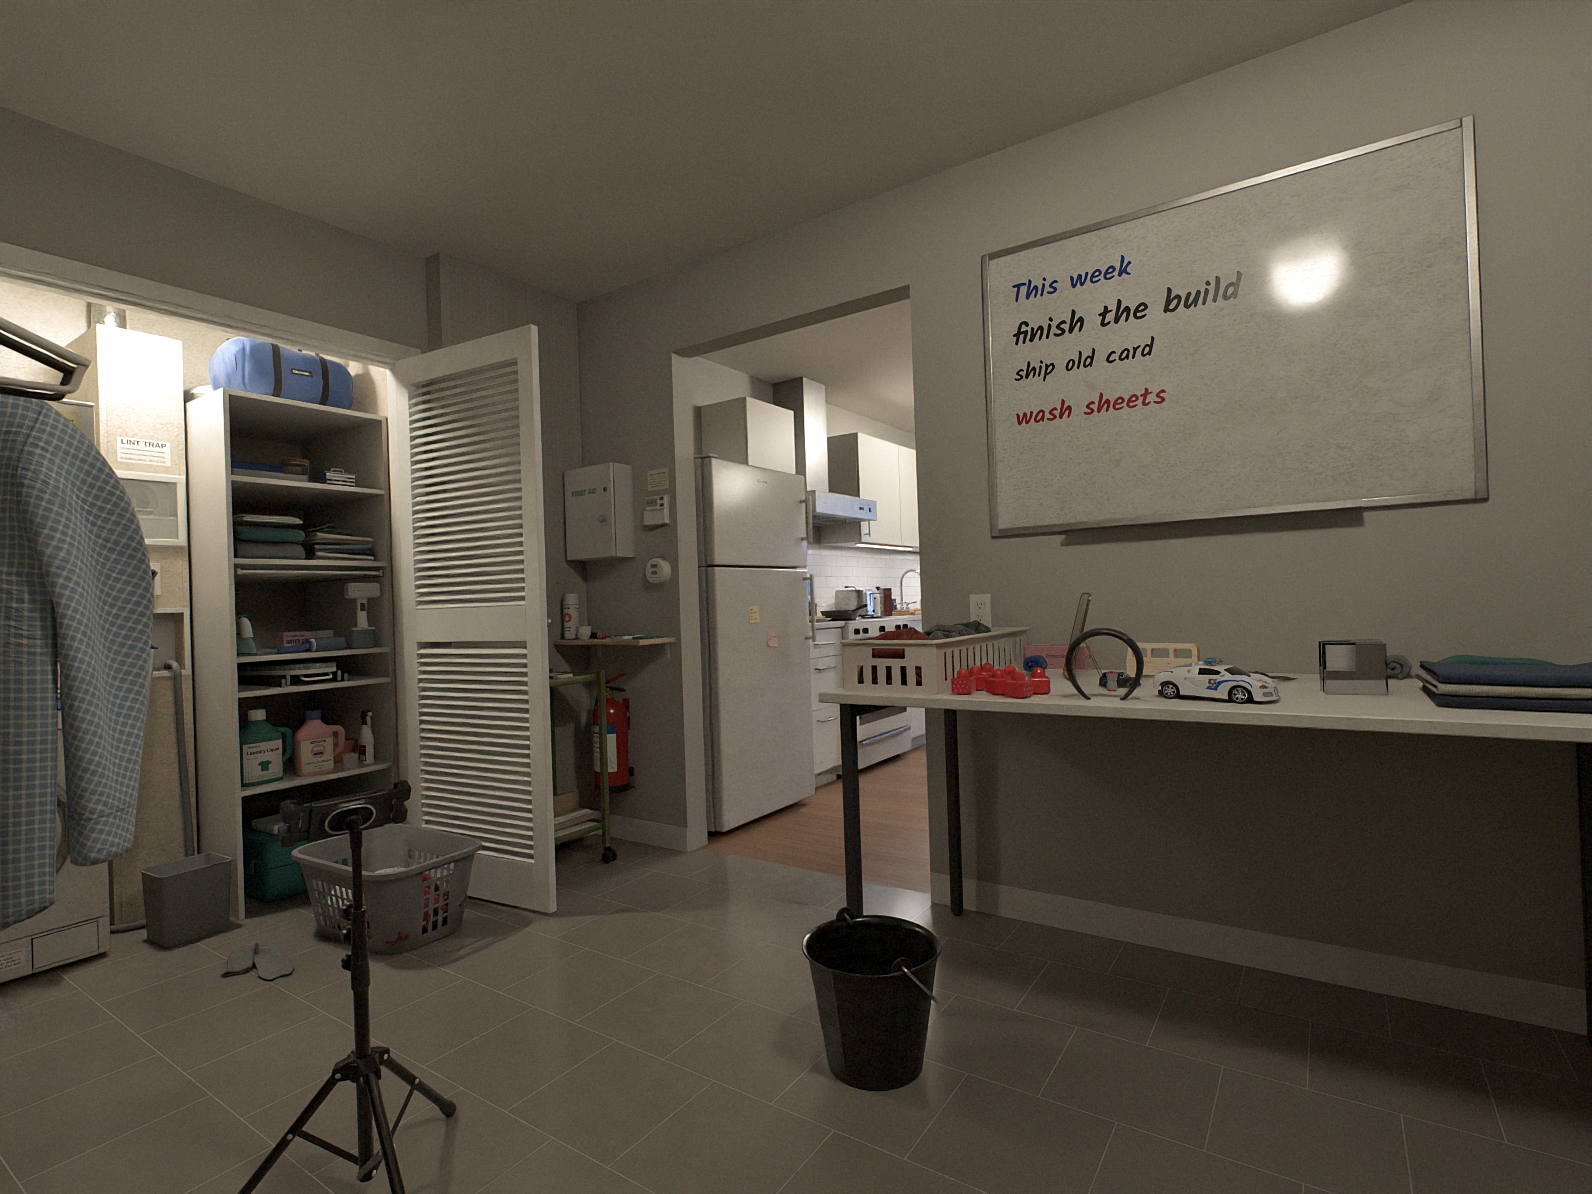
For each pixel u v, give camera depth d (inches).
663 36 76.17
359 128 88.92
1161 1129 58.99
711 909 104.43
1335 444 78.50
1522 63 70.62
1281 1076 64.85
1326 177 78.57
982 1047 70.47
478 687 109.56
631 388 134.66
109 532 41.60
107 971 92.00
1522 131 70.69
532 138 91.92
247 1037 76.41
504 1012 79.49
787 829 139.85
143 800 107.48
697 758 131.51
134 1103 66.51
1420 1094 61.98
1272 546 82.04
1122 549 90.36
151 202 93.59
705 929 98.08
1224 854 84.99
